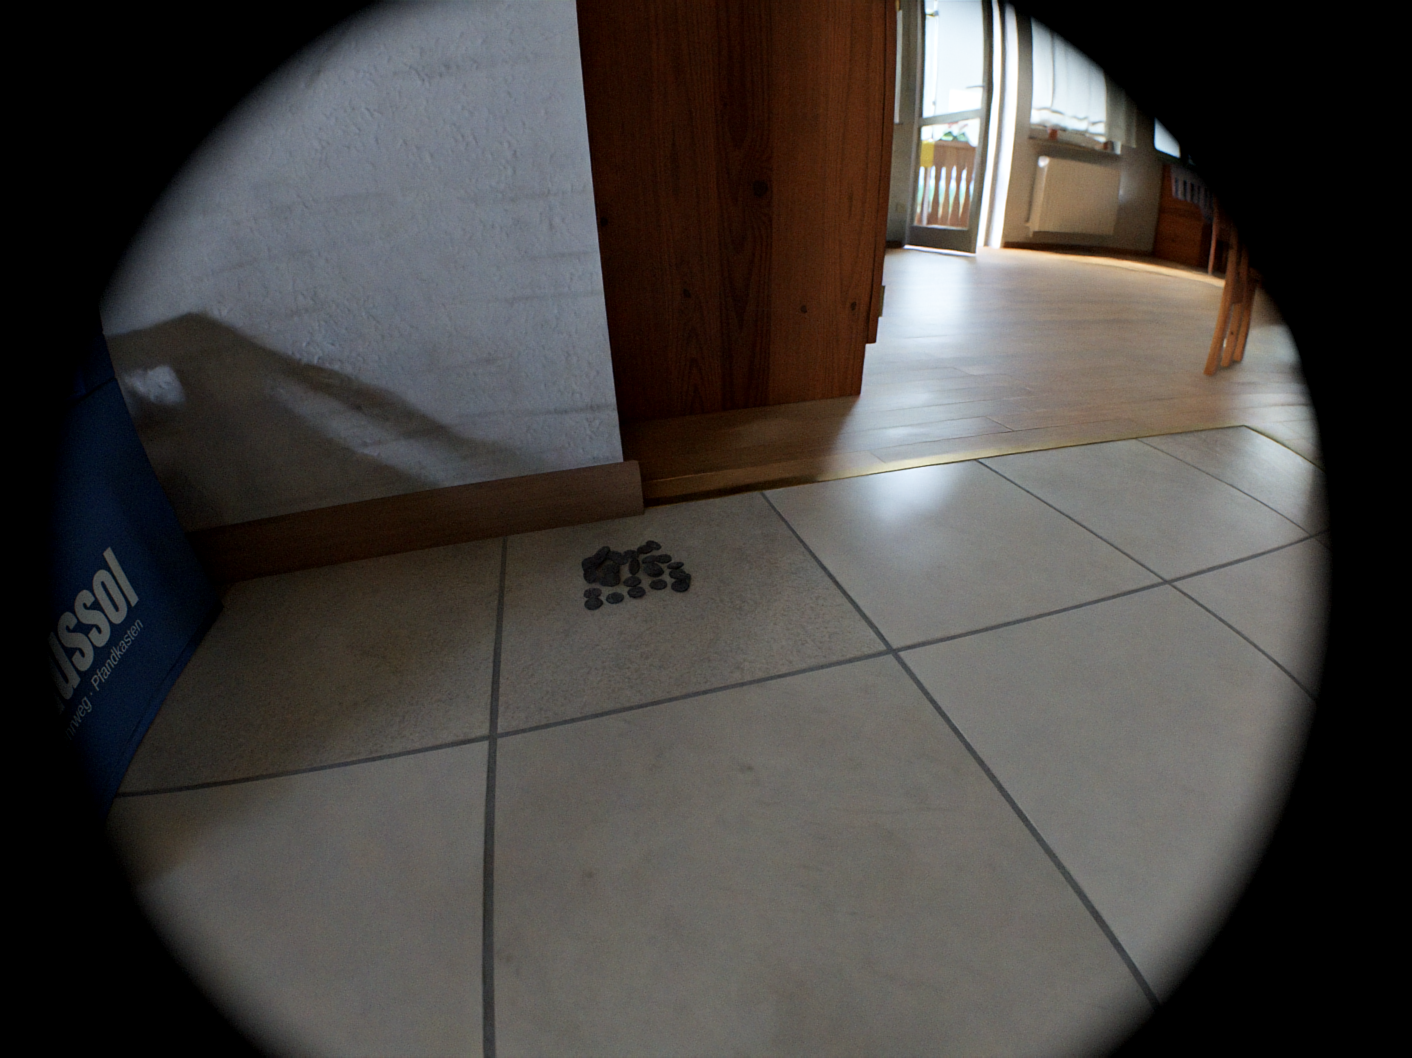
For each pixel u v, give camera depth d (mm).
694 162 723
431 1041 224
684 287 810
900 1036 220
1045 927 251
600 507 618
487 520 595
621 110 670
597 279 512
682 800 330
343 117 393
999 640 430
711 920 270
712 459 760
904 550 545
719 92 682
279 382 487
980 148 3221
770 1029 227
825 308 873
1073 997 221
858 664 417
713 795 331
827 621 461
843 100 716
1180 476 661
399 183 431
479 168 441
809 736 364
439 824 321
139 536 408
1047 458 717
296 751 368
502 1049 222
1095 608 454
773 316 862
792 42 664
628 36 624
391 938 264
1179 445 748
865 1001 234
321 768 357
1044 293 2060
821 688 399
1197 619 432
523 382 545
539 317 517
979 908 264
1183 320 1672
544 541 595
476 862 300
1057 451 736
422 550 593
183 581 460
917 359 1171
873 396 961
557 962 255
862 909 270
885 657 422
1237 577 476
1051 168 3922
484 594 518
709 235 779
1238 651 395
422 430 545
